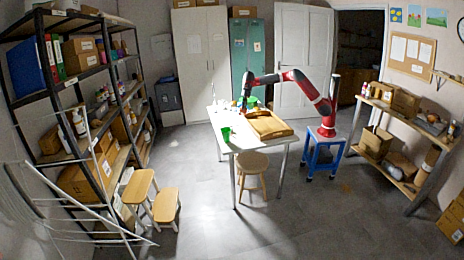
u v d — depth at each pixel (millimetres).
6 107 563
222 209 1673
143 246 1295
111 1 2151
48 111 1000
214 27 2590
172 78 3153
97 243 1246
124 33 2692
